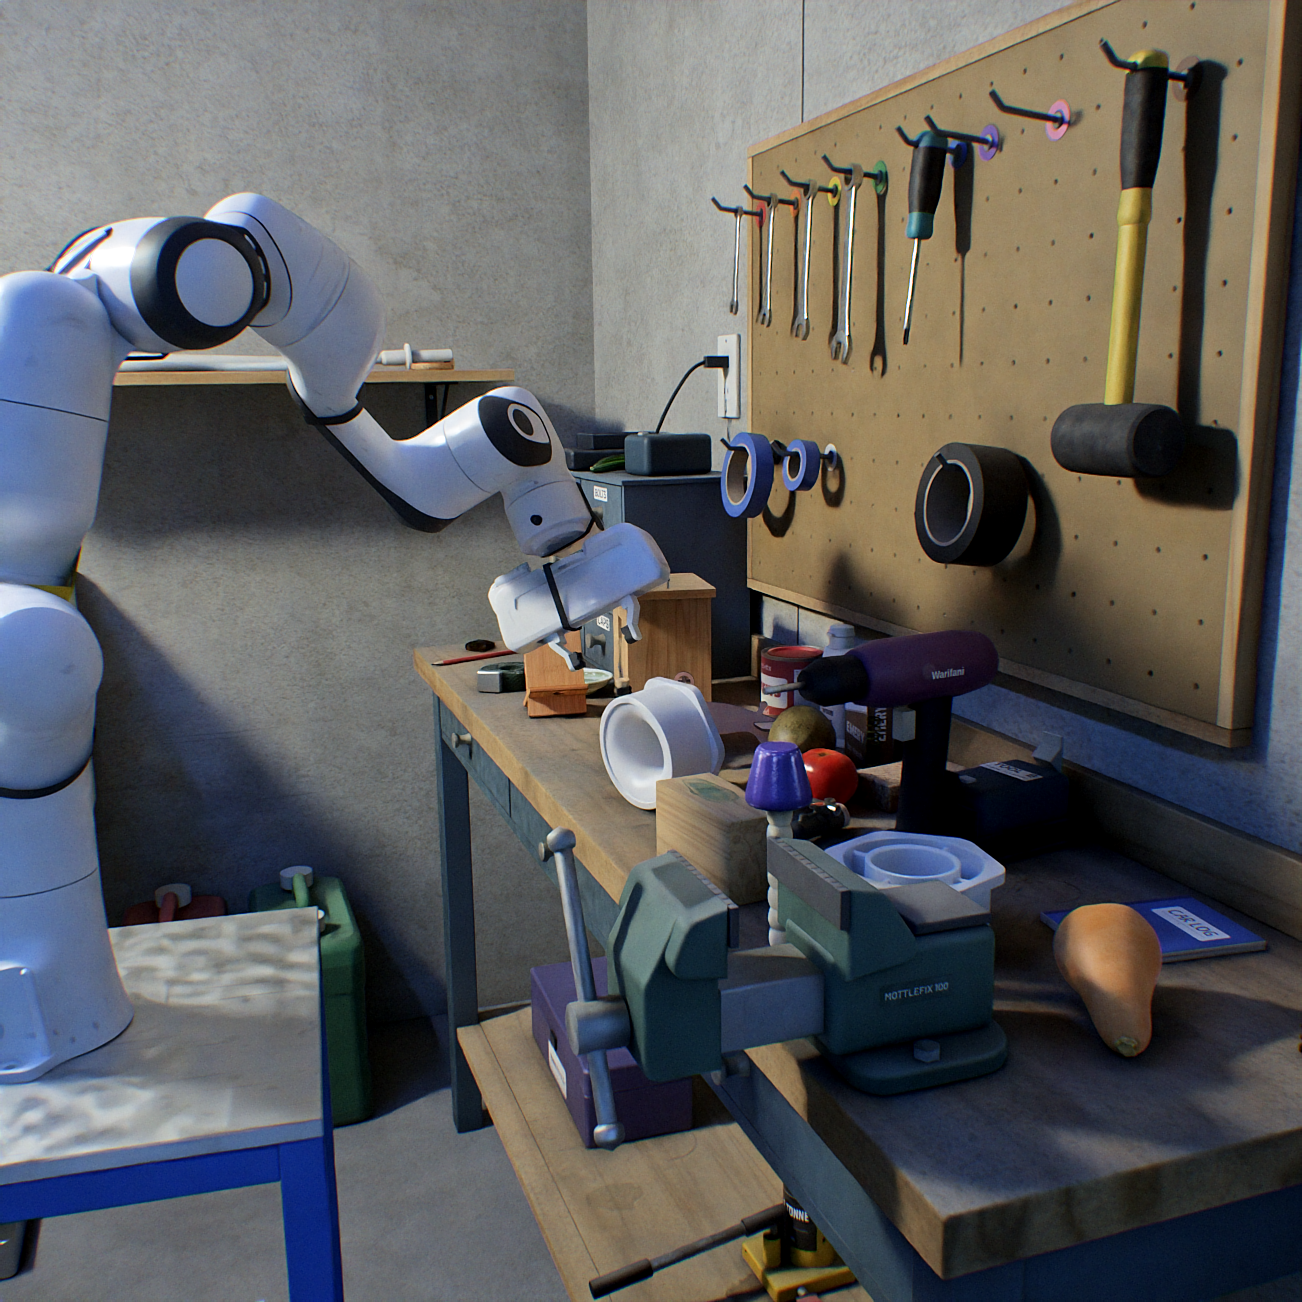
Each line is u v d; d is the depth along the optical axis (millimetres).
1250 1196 714
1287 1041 813
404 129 2335
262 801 2468
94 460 1032
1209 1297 765
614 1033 739
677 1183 1755
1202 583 1013
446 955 2200
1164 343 1031
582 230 2475
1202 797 1064
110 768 2365
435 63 2333
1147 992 813
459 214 2394
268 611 2408
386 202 2347
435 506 1378
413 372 2164
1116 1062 790
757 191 1718
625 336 2343
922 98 1330
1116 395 1009
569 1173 1781
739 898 1037
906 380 1402
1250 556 971
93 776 2305
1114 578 1110
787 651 1616
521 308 2463
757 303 1745
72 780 1035
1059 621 1185
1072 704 1215
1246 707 996
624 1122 1845
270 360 2253
